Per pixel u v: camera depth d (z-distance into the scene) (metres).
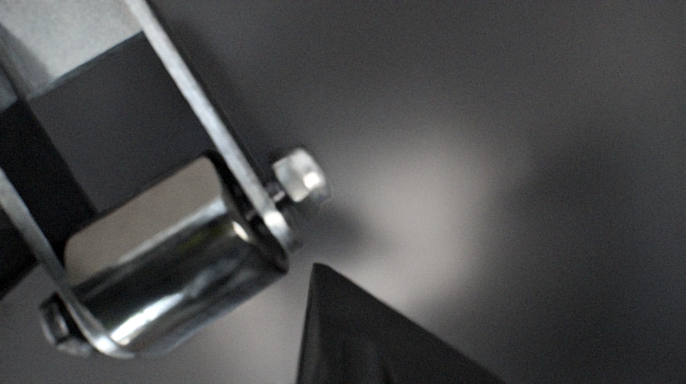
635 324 0.160
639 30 0.152
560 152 0.153
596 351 0.160
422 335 0.069
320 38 0.143
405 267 0.151
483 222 0.152
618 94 0.153
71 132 0.139
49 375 0.144
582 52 0.151
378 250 0.150
